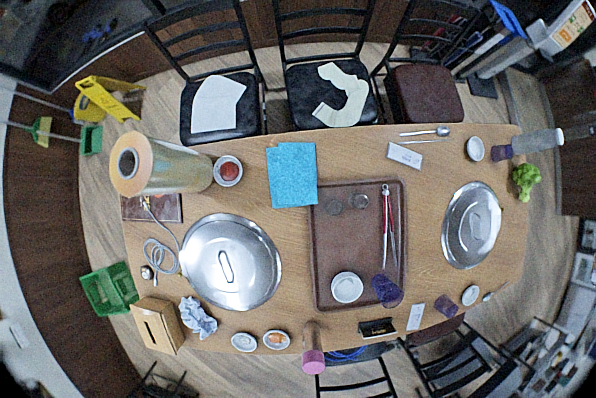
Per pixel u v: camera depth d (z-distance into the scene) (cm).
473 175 61.6
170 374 127.9
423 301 60.0
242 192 61.7
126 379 103.5
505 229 60.7
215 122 89.7
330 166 61.9
